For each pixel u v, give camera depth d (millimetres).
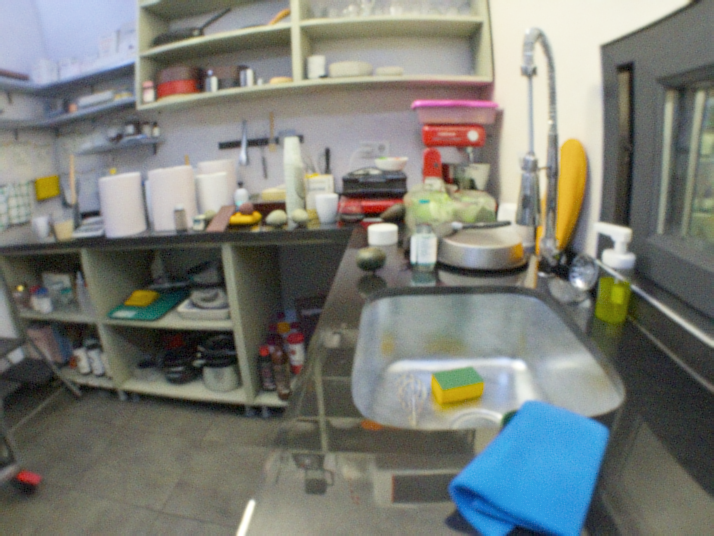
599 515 276
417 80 1607
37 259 2002
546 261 868
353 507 326
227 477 1428
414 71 1860
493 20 1453
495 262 935
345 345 627
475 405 765
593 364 568
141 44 1627
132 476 1373
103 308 1730
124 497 1257
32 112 1893
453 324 884
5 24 1697
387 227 1223
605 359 525
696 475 298
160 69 1841
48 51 1934
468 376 802
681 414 377
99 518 1144
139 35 1596
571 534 254
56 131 2086
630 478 307
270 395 1796
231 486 1382
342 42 1842
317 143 2019
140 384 1851
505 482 299
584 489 284
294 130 1990
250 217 1583
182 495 1311
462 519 302
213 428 1726
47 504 1179
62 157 2141
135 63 1737
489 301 863
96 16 1855
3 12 1690
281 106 1974
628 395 432
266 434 1697
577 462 308
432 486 345
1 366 1706
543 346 792
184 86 1735
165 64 1884
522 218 731
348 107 1951
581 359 614
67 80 1738
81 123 2066
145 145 2085
